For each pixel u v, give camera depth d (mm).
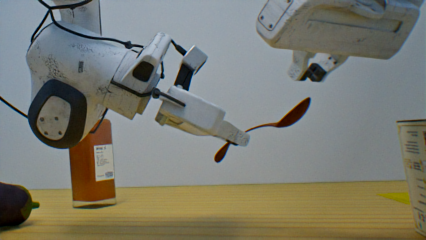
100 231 794
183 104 654
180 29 1434
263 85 1317
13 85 1658
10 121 1645
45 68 757
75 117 748
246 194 1112
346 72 1237
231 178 1323
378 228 674
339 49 599
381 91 1199
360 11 560
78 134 765
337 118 1233
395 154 1171
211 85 1376
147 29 1478
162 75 754
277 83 1303
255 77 1328
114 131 1482
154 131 1429
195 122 649
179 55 1426
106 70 731
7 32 1695
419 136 586
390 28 612
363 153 1199
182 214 903
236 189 1215
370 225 697
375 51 623
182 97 660
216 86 1370
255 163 1301
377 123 1194
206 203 1018
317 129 1249
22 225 906
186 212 922
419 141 588
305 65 610
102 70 732
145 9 1488
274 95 1302
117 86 720
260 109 1313
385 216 753
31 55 761
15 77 1658
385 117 1189
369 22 593
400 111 1177
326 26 569
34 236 792
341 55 620
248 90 1332
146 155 1431
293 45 569
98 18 837
